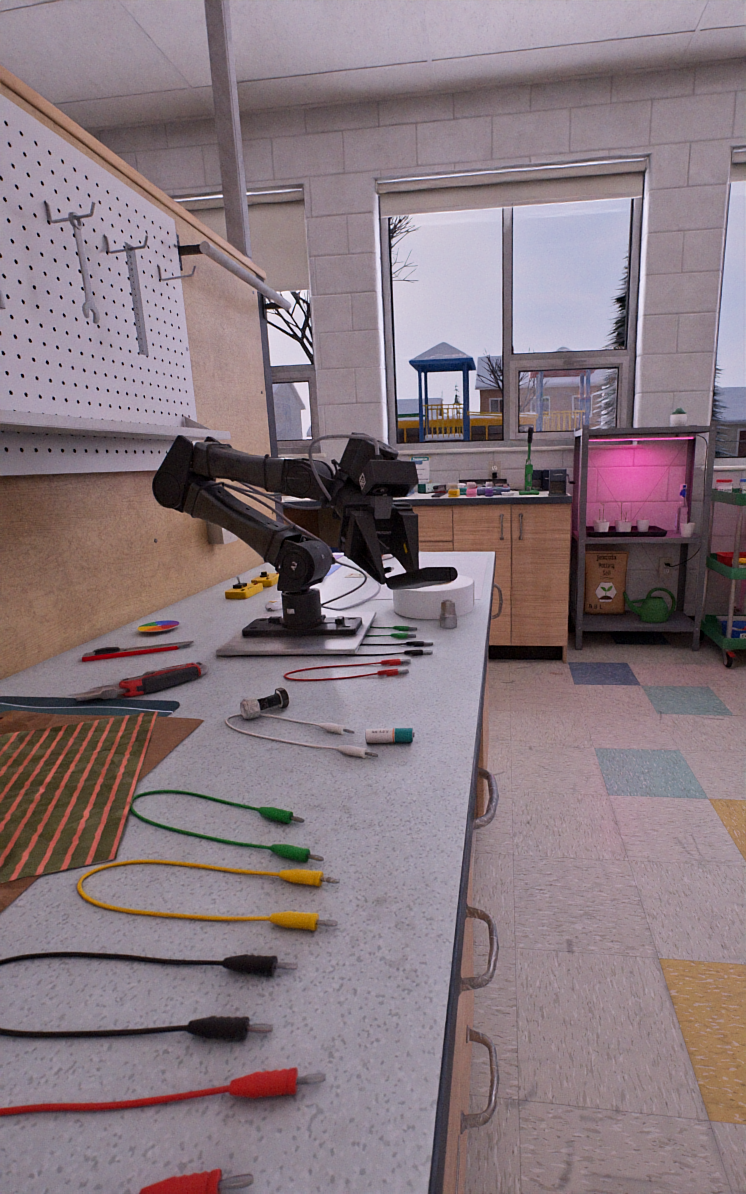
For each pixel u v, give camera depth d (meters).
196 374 1.290
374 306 3.171
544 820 1.671
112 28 2.402
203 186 3.126
